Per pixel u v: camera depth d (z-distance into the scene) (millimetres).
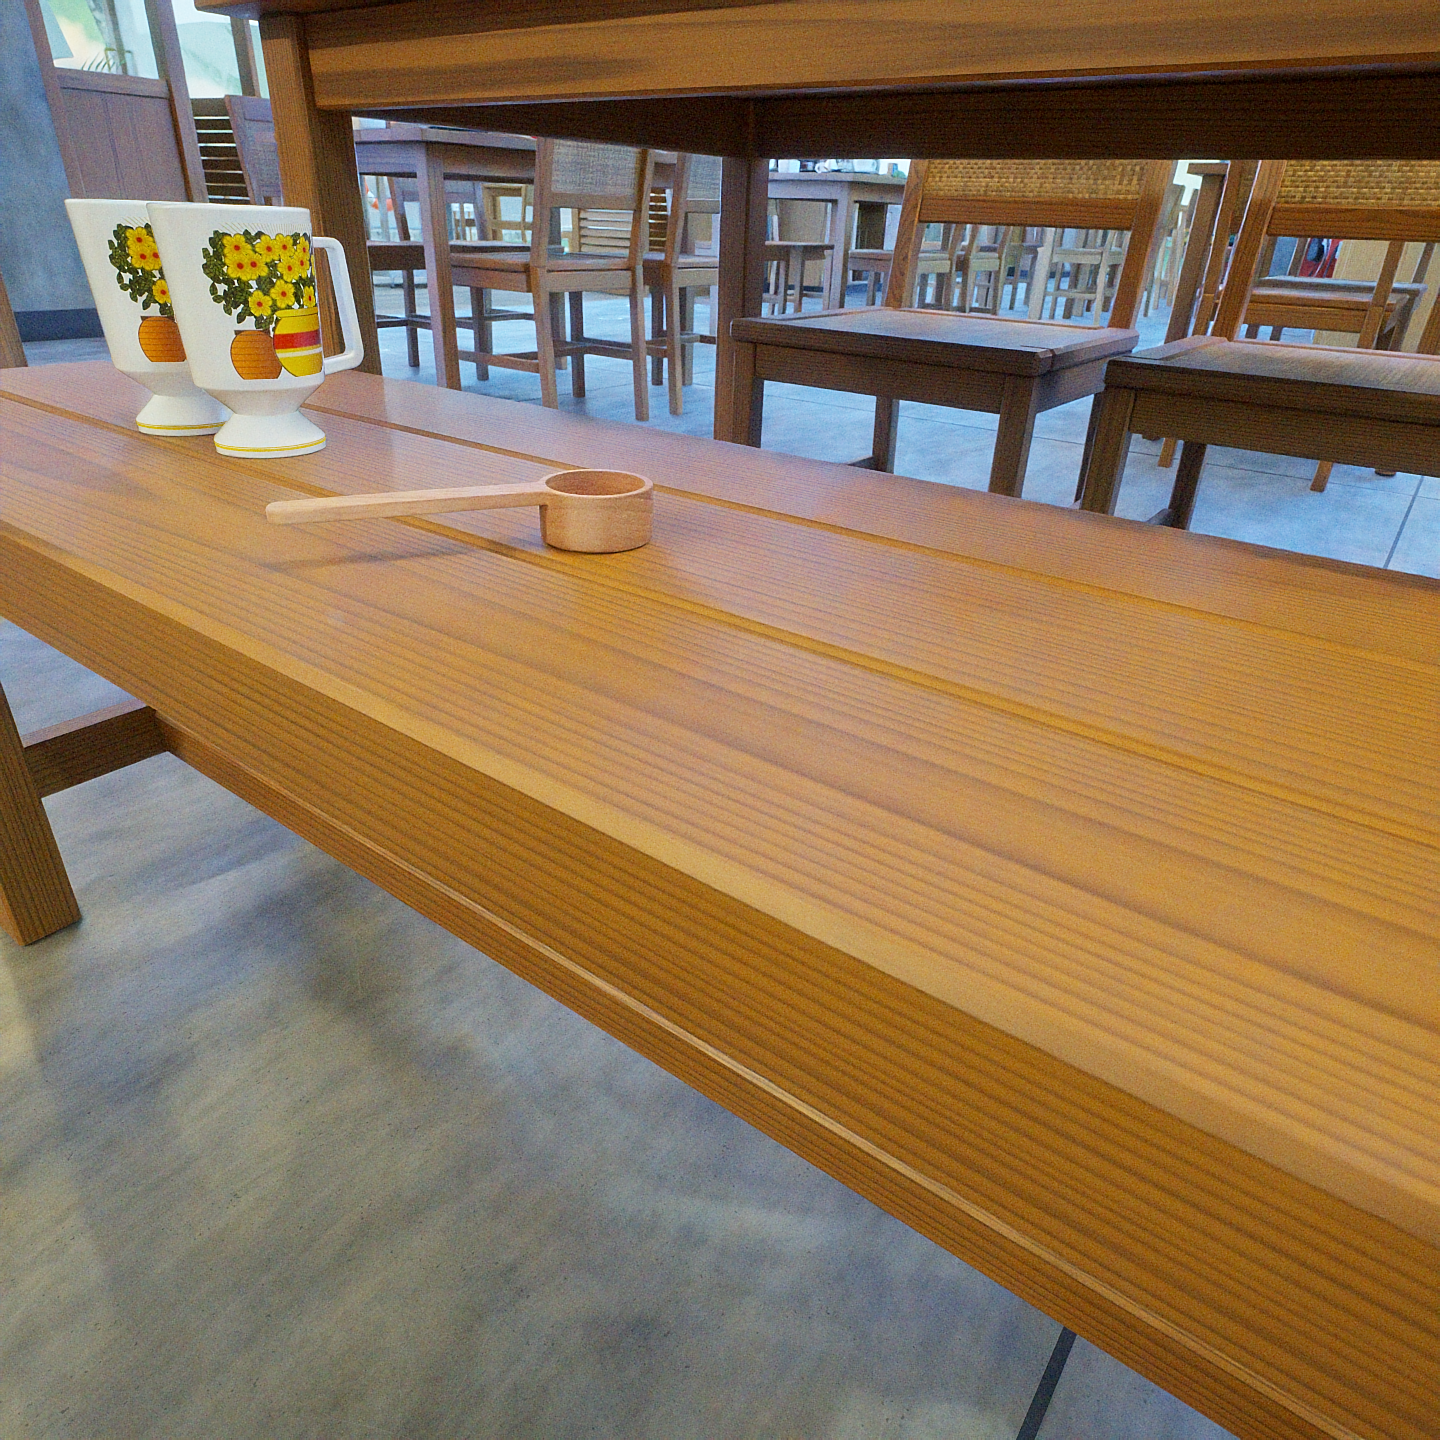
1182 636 356
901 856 227
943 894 215
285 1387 531
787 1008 220
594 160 2540
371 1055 739
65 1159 651
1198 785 261
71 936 845
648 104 1172
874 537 457
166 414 590
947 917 208
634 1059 744
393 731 283
